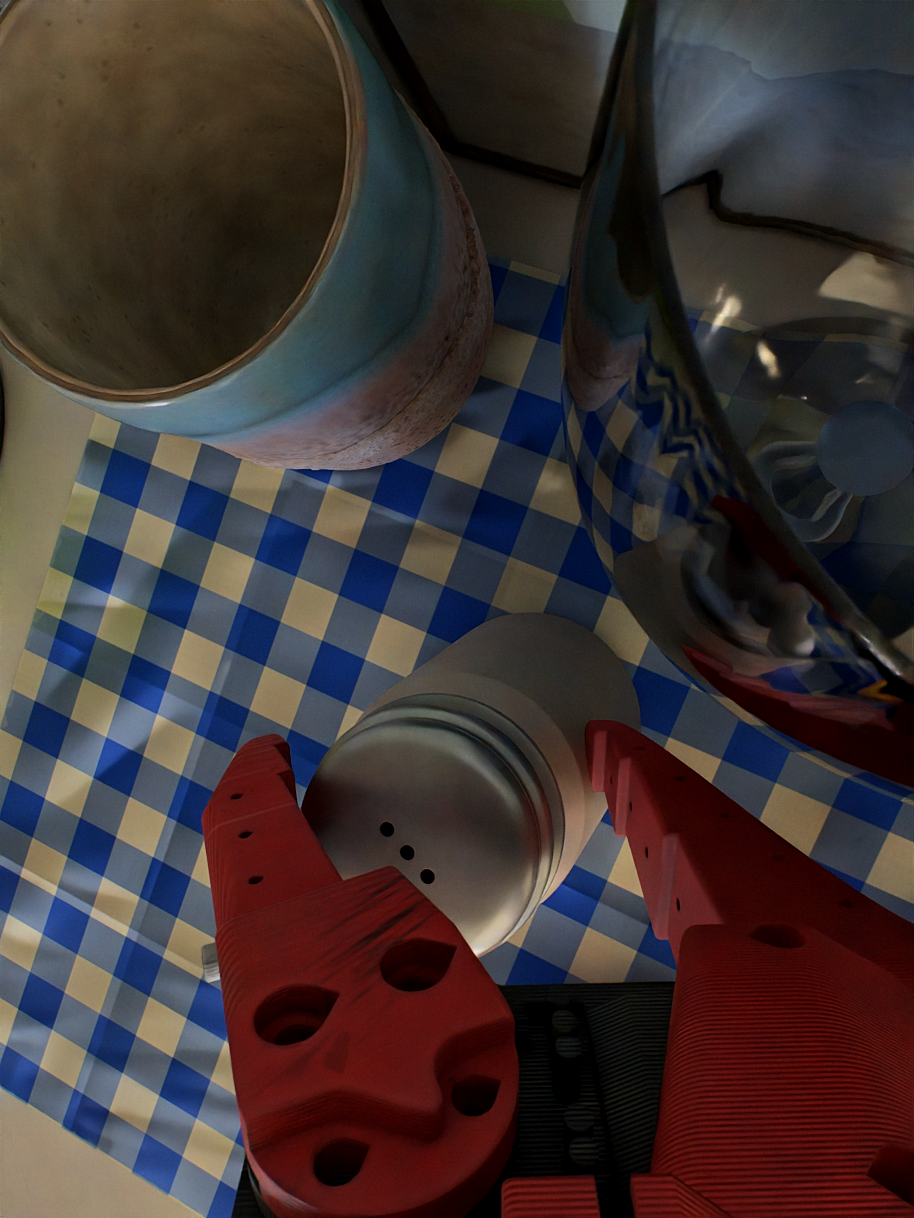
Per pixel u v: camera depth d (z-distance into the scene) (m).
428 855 0.115
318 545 0.236
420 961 0.067
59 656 0.260
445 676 0.141
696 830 0.103
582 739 0.145
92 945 0.262
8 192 0.146
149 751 0.253
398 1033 0.058
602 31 0.145
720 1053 0.056
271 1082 0.055
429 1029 0.058
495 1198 0.055
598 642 0.205
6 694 0.267
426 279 0.146
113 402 0.130
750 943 0.067
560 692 0.152
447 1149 0.053
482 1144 0.054
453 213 0.158
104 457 0.252
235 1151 0.252
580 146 0.192
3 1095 0.275
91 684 0.257
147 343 0.181
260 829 0.105
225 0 0.139
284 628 0.240
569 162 0.203
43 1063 0.269
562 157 0.202
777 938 0.071
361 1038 0.058
